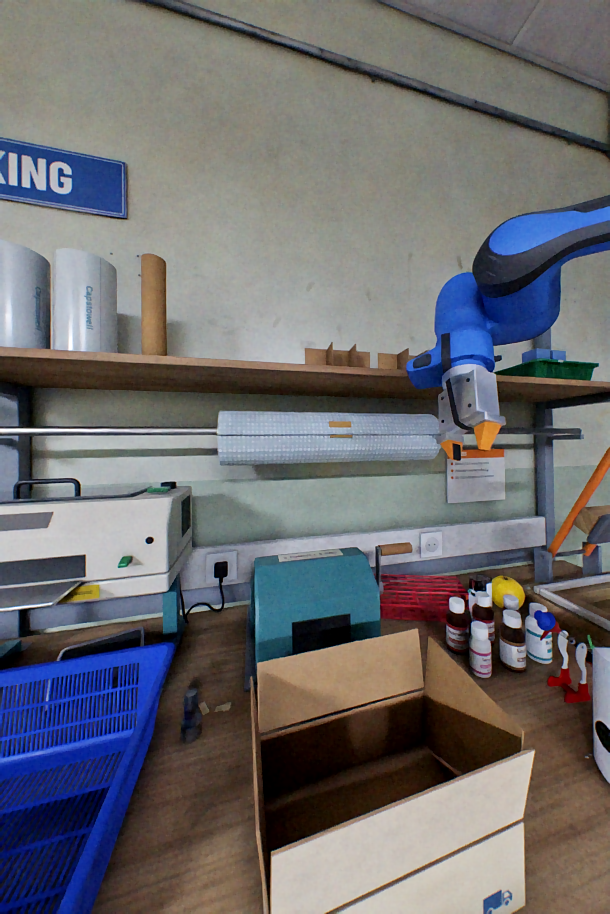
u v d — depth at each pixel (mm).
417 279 1078
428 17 1089
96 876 290
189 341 881
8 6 780
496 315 443
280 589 602
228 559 848
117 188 831
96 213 819
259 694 392
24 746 458
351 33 1024
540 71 1237
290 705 400
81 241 815
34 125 791
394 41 1066
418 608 821
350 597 608
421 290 1081
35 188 783
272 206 948
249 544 875
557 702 524
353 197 1019
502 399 1086
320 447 756
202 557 839
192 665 624
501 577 836
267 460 747
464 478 1108
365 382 760
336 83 1008
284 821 359
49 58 802
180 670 610
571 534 1248
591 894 301
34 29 794
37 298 628
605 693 398
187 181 885
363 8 1037
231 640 702
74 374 641
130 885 311
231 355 911
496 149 1174
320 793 387
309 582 623
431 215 1096
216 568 817
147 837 350
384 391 892
